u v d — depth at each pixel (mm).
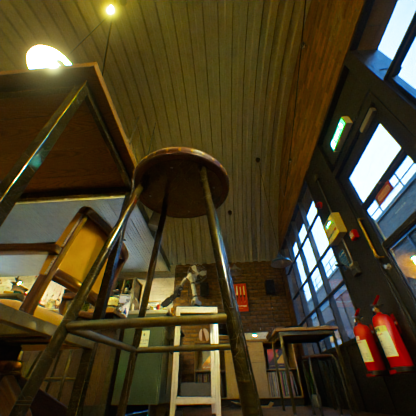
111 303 2434
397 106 1684
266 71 3751
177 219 5493
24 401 336
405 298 1750
